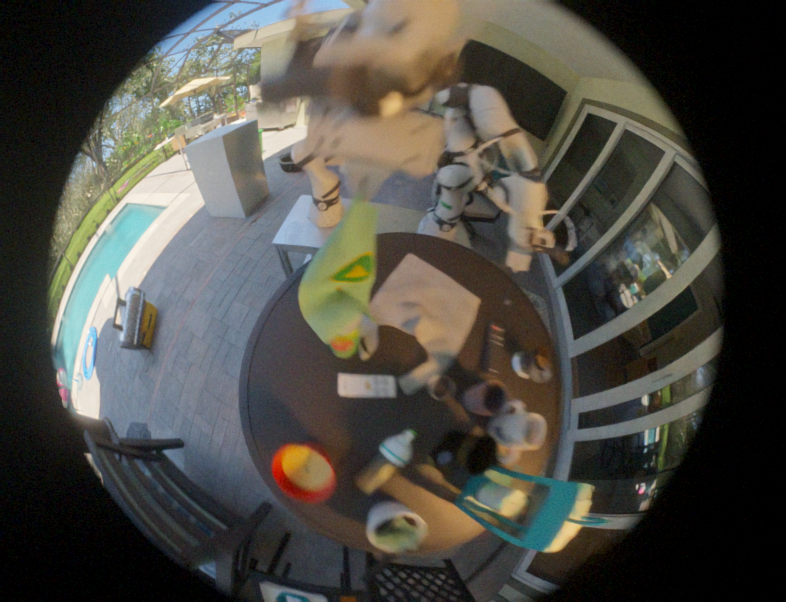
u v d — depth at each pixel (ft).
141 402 1.593
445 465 0.998
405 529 0.614
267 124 9.791
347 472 0.997
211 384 2.684
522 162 1.321
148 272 3.254
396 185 7.300
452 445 1.048
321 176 2.017
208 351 2.991
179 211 4.803
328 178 2.087
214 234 4.527
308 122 0.410
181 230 4.354
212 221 4.794
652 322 5.509
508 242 6.878
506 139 1.197
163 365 2.387
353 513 0.806
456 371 1.538
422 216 3.229
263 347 1.342
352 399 1.295
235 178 3.864
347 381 1.299
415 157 0.455
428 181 8.122
